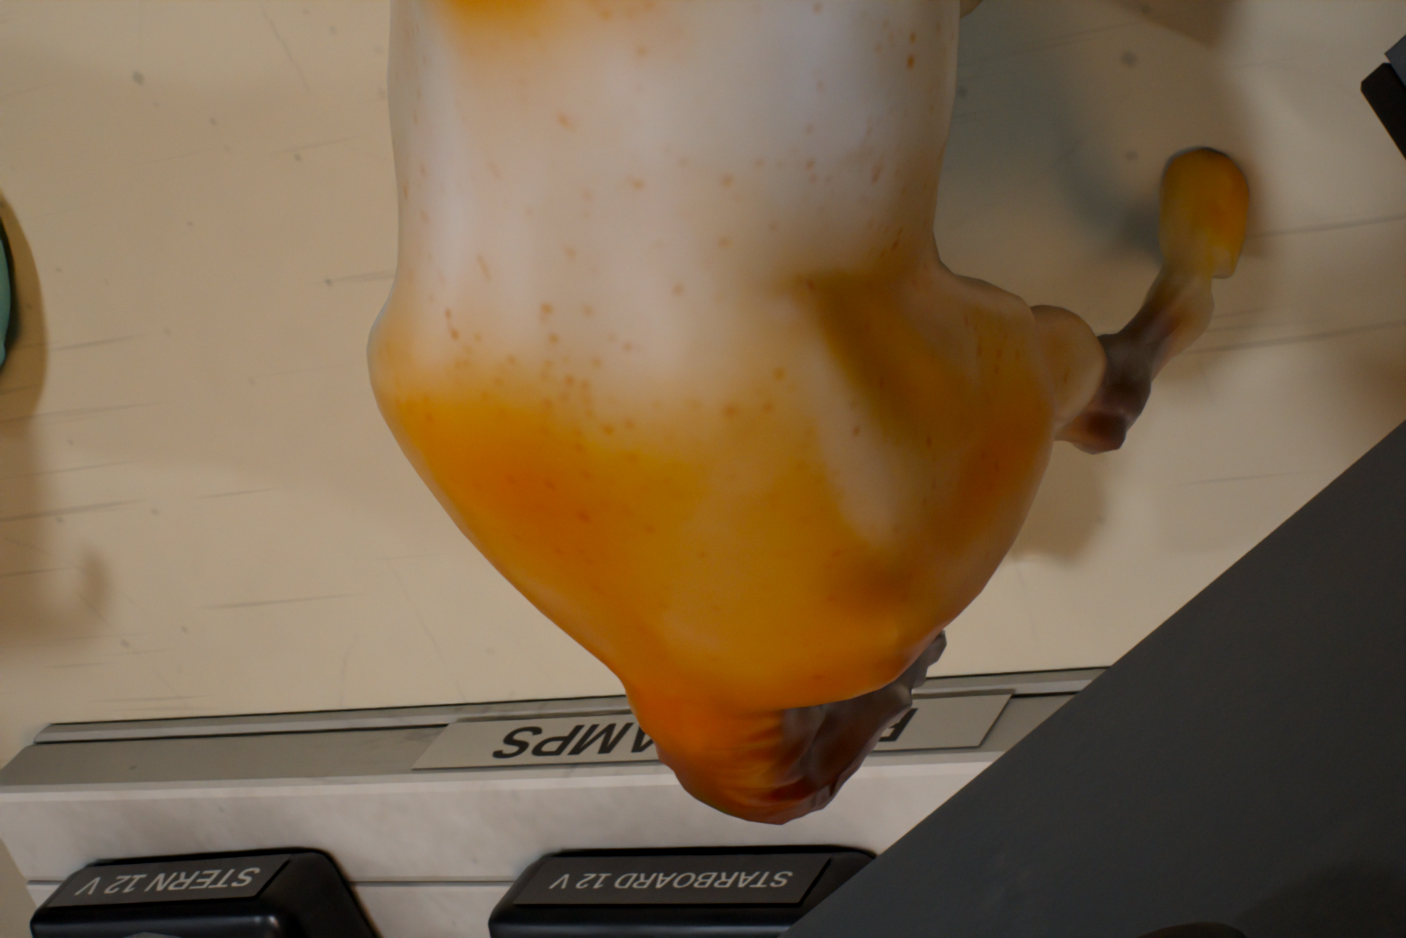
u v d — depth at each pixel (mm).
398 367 262
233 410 464
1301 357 365
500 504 262
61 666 520
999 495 279
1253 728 56
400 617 470
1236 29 345
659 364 247
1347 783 52
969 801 63
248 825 480
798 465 250
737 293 245
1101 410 320
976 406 273
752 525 253
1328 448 369
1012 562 404
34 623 517
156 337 463
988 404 276
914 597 268
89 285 465
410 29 256
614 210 244
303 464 462
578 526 258
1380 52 338
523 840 449
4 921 573
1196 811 55
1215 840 54
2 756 543
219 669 499
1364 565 57
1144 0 349
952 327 269
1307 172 351
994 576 407
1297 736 55
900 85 248
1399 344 357
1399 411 362
